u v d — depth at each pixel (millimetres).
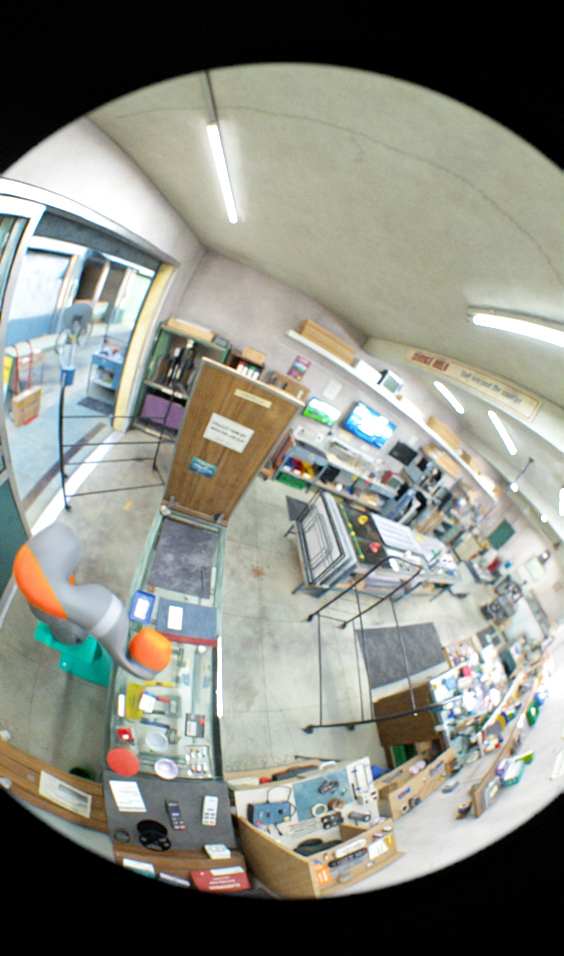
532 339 564
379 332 2588
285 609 2309
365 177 332
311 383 3625
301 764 849
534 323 447
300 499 4165
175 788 292
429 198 293
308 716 1420
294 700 1519
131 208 606
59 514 1638
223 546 1459
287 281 2477
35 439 1928
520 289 387
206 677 1399
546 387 735
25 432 1863
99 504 2026
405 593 3075
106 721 406
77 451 2284
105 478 2300
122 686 791
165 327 2423
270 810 324
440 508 5213
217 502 1479
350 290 1738
